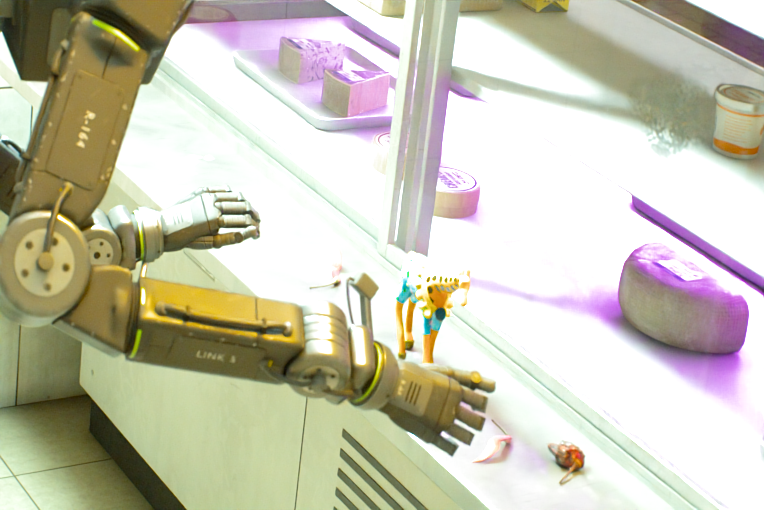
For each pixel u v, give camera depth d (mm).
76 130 1882
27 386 3873
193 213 2491
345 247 2787
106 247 2453
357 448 2911
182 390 3412
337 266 2702
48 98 1892
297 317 1943
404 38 2638
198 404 3362
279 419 3116
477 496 2196
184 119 3176
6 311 1880
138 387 3570
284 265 2701
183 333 1892
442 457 2265
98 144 1888
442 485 2254
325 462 3000
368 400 1981
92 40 1897
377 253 2739
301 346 1926
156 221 2479
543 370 2430
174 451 3461
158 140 3073
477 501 2195
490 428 2346
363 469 2904
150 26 1909
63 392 3923
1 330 3798
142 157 2998
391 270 2705
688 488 2212
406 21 2631
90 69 1895
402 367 2008
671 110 2187
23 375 3860
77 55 1892
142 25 1905
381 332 2548
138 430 3585
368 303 2013
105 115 1893
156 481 3572
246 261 2695
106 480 3664
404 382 2003
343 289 2655
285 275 2670
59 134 1876
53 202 1868
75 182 1876
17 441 3750
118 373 3641
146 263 2489
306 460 3051
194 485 3403
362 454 2900
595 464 2300
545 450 2315
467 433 2044
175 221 2489
